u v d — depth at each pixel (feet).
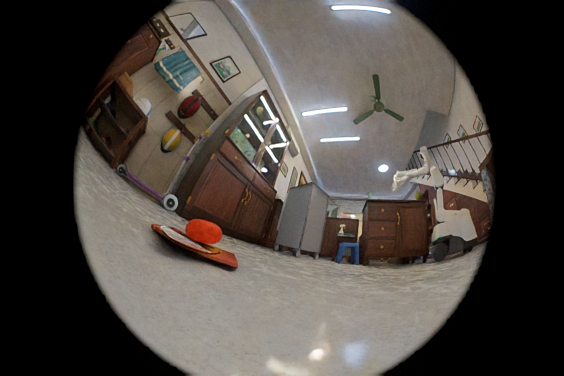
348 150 11.723
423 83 3.008
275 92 7.847
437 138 5.571
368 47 3.404
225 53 3.773
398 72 3.737
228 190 3.572
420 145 9.249
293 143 10.002
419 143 9.412
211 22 1.995
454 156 3.432
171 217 1.488
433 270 0.638
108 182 0.360
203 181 2.803
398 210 3.660
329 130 10.446
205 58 3.000
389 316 0.187
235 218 3.797
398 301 0.288
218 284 0.384
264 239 5.322
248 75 5.596
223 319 0.179
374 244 3.529
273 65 6.459
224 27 2.832
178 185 3.203
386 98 5.877
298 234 4.235
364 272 1.656
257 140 5.936
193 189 2.550
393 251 3.031
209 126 4.141
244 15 2.740
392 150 9.447
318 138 11.651
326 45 4.383
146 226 0.473
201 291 0.268
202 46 2.550
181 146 3.228
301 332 0.193
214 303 0.237
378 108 5.719
